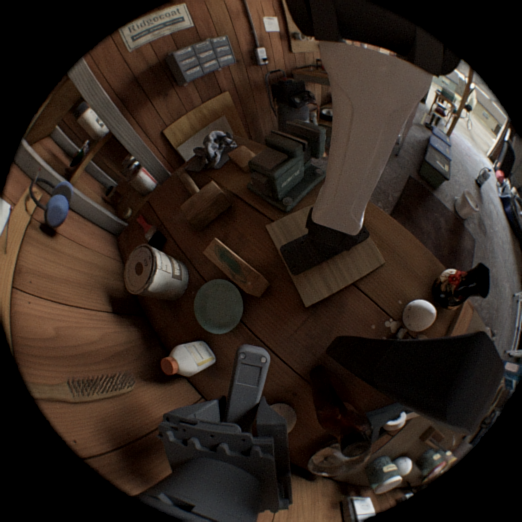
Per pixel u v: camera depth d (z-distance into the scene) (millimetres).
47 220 130
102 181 647
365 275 329
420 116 1863
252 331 333
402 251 328
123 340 246
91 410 63
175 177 532
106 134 269
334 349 194
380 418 189
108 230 477
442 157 1135
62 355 80
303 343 309
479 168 1258
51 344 68
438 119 1372
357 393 253
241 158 456
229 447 56
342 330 304
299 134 341
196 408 95
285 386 284
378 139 78
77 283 209
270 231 384
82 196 308
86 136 374
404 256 324
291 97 946
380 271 326
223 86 824
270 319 334
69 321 137
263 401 126
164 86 543
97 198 522
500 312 618
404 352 68
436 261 302
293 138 302
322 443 217
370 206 376
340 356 154
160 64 375
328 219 190
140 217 482
